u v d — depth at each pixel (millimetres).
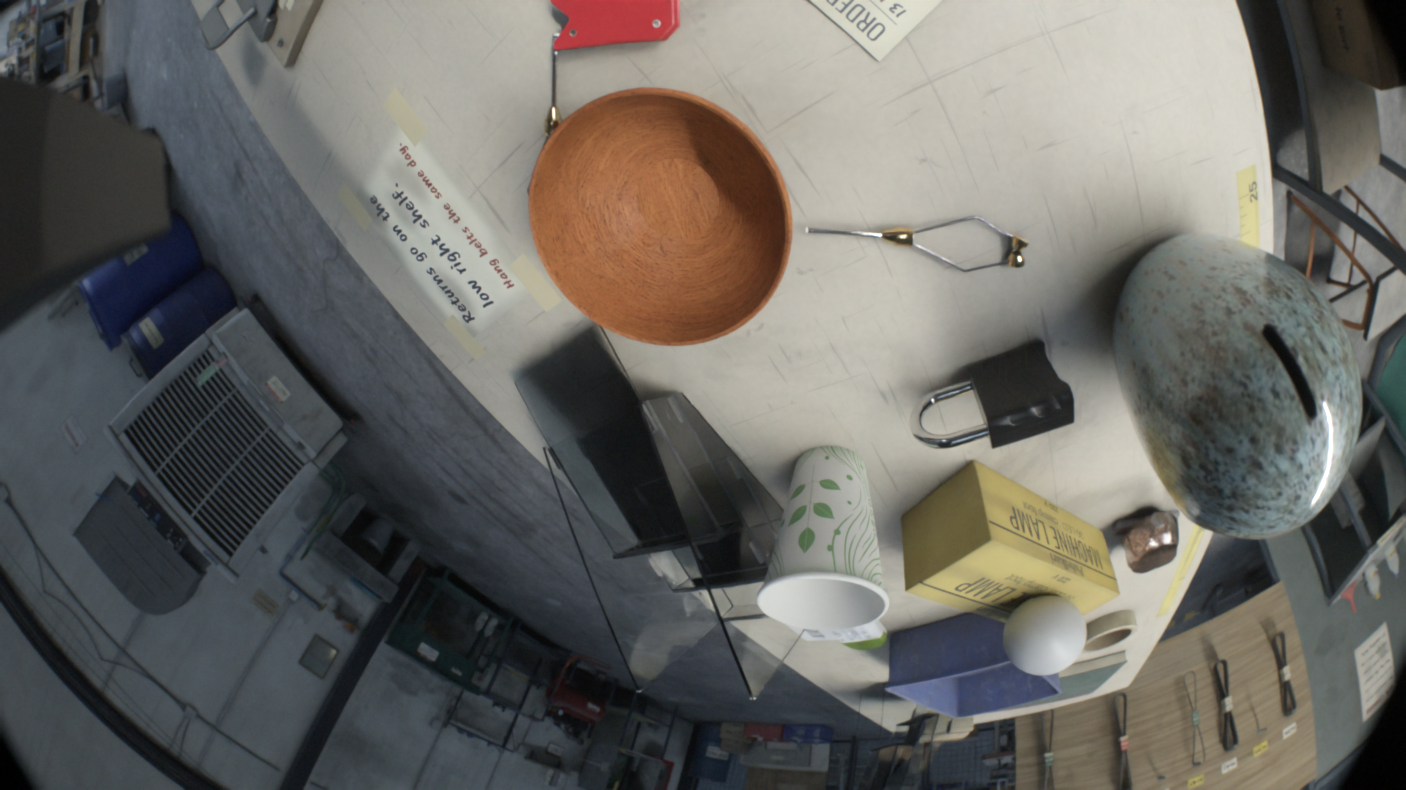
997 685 478
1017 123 160
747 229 214
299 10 176
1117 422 233
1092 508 284
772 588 273
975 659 365
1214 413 95
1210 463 96
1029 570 243
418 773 2758
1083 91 137
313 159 264
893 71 166
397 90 219
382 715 2827
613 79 199
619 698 4986
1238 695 596
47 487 974
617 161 211
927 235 208
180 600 1207
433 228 279
